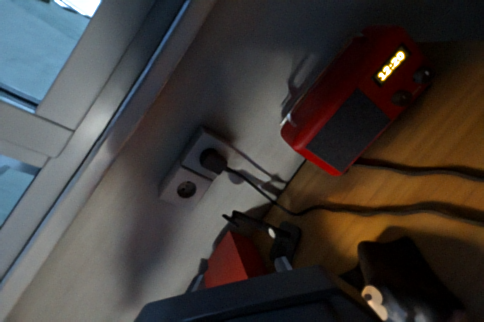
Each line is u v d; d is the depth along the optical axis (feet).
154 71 1.110
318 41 1.740
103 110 1.537
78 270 1.747
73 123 1.448
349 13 1.744
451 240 1.122
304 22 1.664
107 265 1.803
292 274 0.401
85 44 1.344
